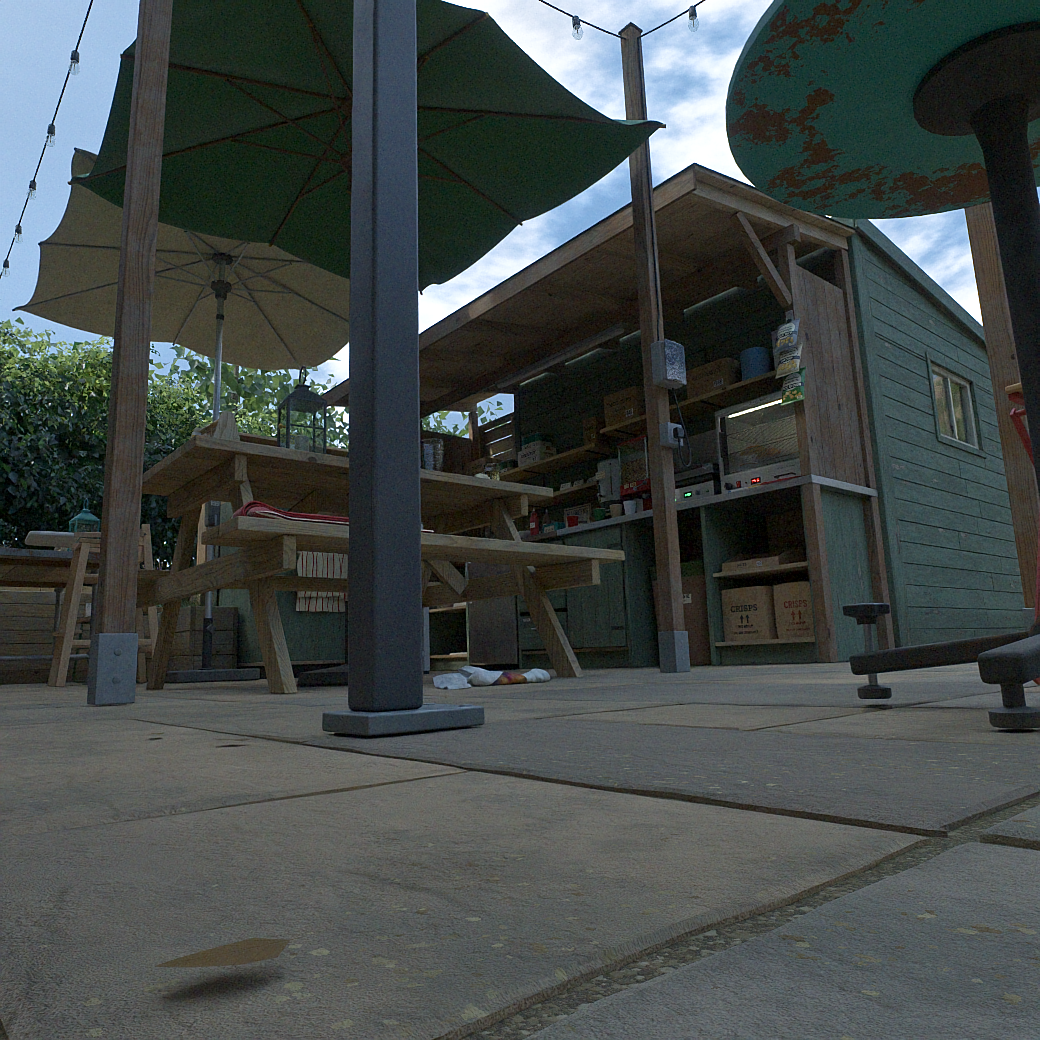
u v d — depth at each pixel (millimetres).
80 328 5165
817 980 164
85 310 5054
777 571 4030
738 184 3642
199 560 6100
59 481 8779
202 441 2248
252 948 179
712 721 801
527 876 255
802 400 3826
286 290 5151
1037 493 2013
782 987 161
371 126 889
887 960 173
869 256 4577
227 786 469
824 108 924
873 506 4121
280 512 2133
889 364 4510
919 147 1001
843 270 4363
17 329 8617
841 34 811
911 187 1089
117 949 199
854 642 3870
